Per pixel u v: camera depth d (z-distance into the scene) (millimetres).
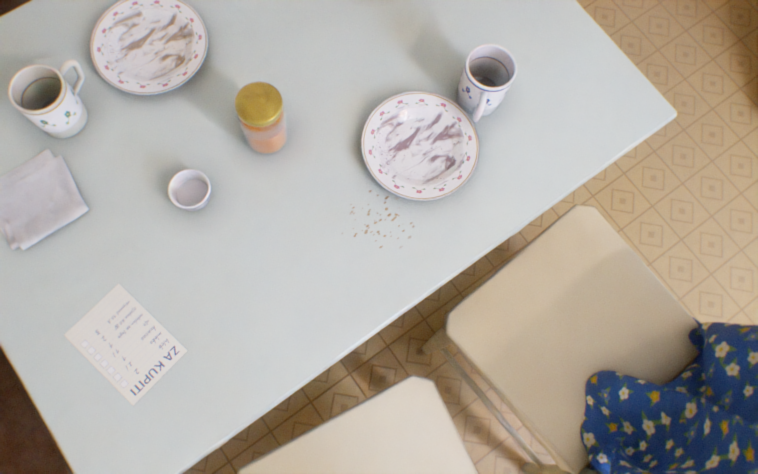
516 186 998
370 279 945
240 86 1023
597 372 1203
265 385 895
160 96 1011
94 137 986
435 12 1079
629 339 1233
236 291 930
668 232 1790
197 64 1009
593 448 1155
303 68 1037
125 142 986
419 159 997
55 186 956
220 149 991
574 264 1270
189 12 1035
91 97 1004
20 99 924
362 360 1650
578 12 1093
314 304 931
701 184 1836
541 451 1609
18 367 886
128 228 949
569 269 1267
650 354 1227
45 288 918
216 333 912
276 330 917
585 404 1195
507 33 1075
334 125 1012
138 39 1031
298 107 1017
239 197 971
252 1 1067
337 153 999
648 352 1228
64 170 961
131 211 956
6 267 923
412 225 972
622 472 959
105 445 863
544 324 1233
